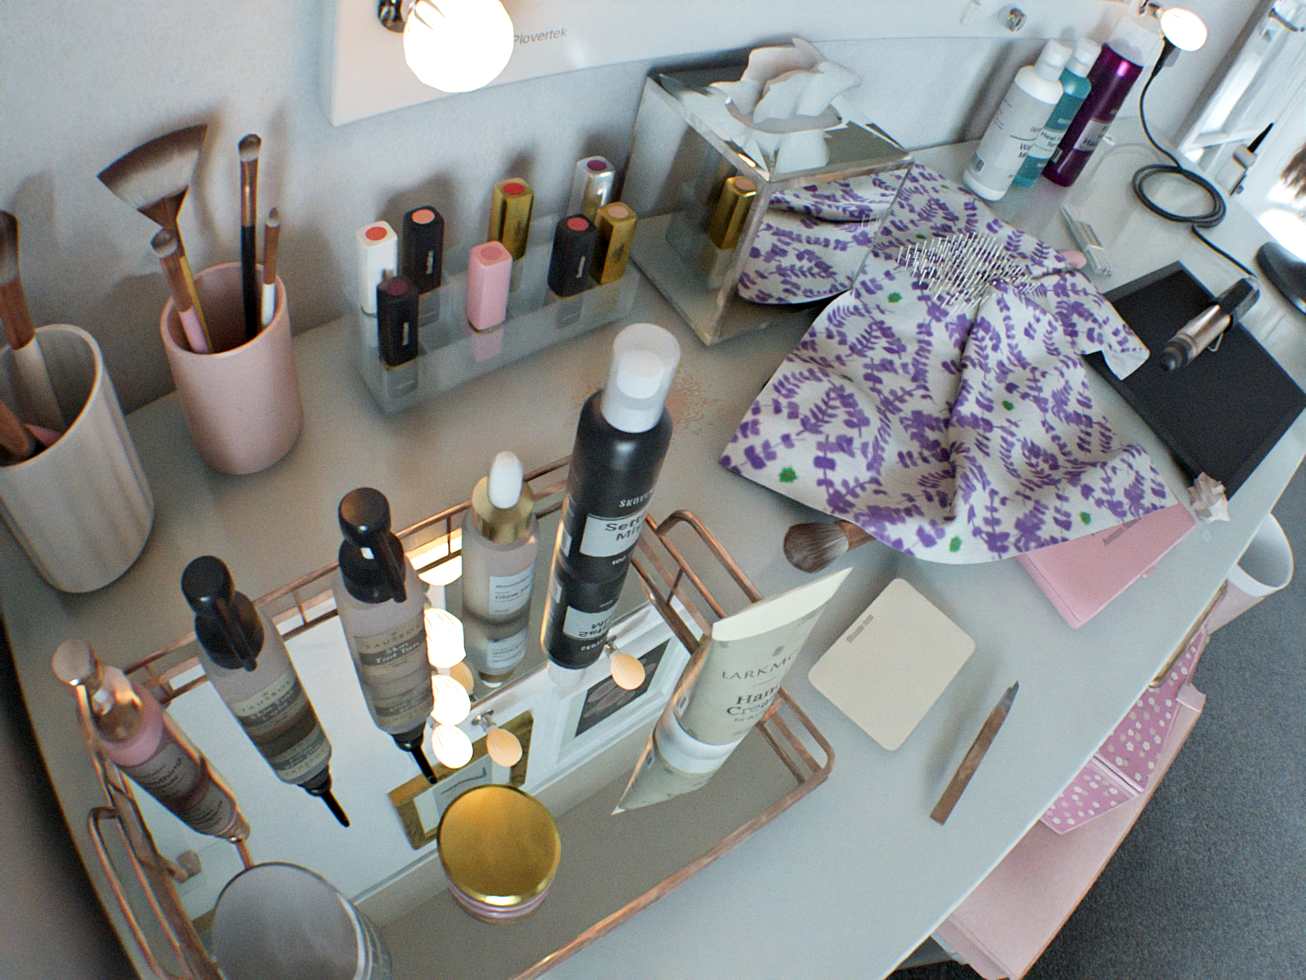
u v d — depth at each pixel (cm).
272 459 39.6
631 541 39.4
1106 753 66.9
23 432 24.0
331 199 41.1
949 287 62.9
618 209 47.6
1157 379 68.5
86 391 31.9
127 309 35.0
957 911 70.6
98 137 26.6
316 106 35.6
